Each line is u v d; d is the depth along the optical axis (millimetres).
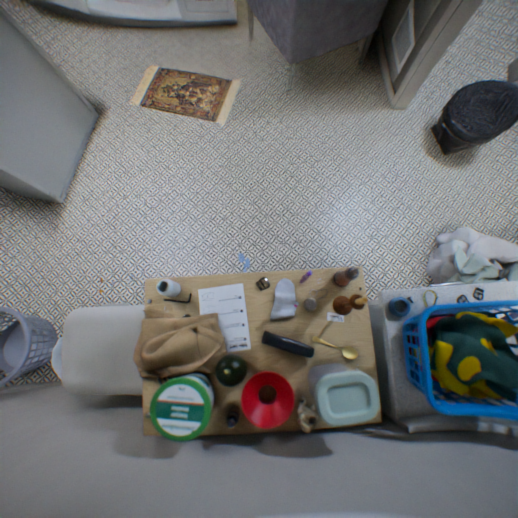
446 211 1862
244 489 522
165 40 2195
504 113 1670
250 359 798
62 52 2159
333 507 460
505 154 1954
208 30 2214
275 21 1634
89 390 1040
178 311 829
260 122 2014
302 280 786
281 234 1834
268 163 1945
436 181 1910
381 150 1962
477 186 1903
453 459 593
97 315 1100
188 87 2084
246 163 1946
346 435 747
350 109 2036
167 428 633
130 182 1919
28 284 1771
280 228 1843
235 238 1830
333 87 2080
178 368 765
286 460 632
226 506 477
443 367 676
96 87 2100
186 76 2108
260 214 1865
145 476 585
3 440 918
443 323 740
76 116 1859
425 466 565
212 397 707
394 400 791
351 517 415
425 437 685
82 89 2097
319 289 840
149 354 751
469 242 1657
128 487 555
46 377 1647
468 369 650
